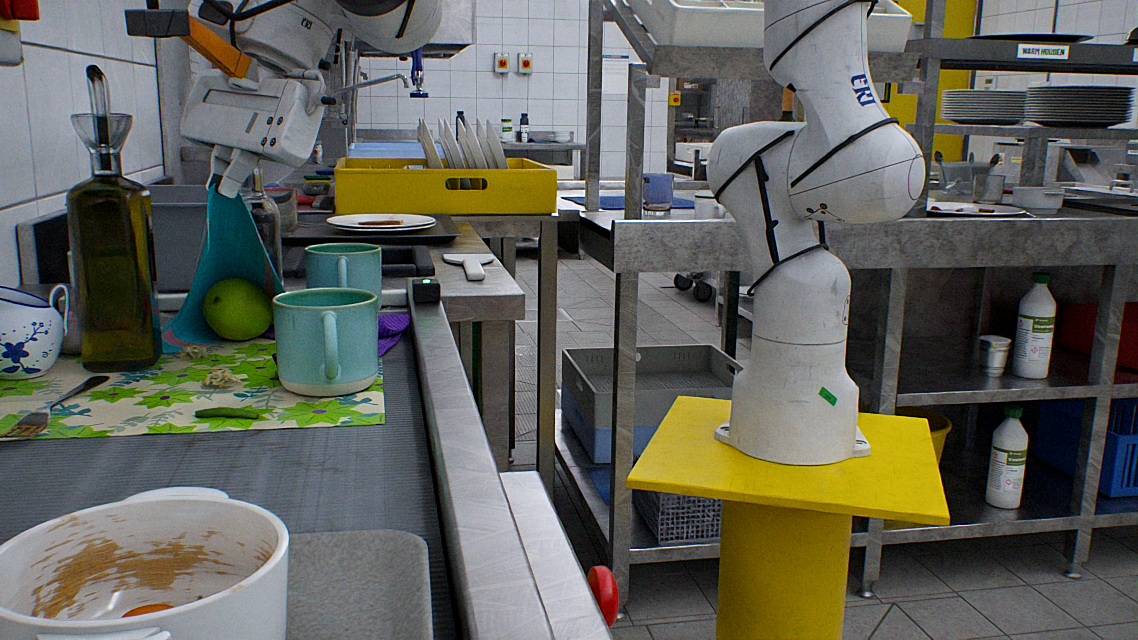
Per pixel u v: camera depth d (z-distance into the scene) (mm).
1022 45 2012
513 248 2953
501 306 1333
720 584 1223
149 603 450
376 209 2159
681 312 5484
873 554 2250
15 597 404
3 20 958
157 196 1536
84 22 1506
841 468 1116
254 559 446
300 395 839
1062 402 2688
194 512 455
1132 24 5380
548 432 2355
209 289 1008
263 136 904
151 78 1952
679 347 3127
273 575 390
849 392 1138
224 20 932
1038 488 2511
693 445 1186
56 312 886
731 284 3093
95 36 1564
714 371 3115
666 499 2137
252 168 950
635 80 1891
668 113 7775
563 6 7441
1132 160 4519
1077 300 2807
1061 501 2428
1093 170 5089
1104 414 2287
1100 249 2156
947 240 2079
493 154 2299
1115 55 2058
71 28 1441
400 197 2163
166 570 457
